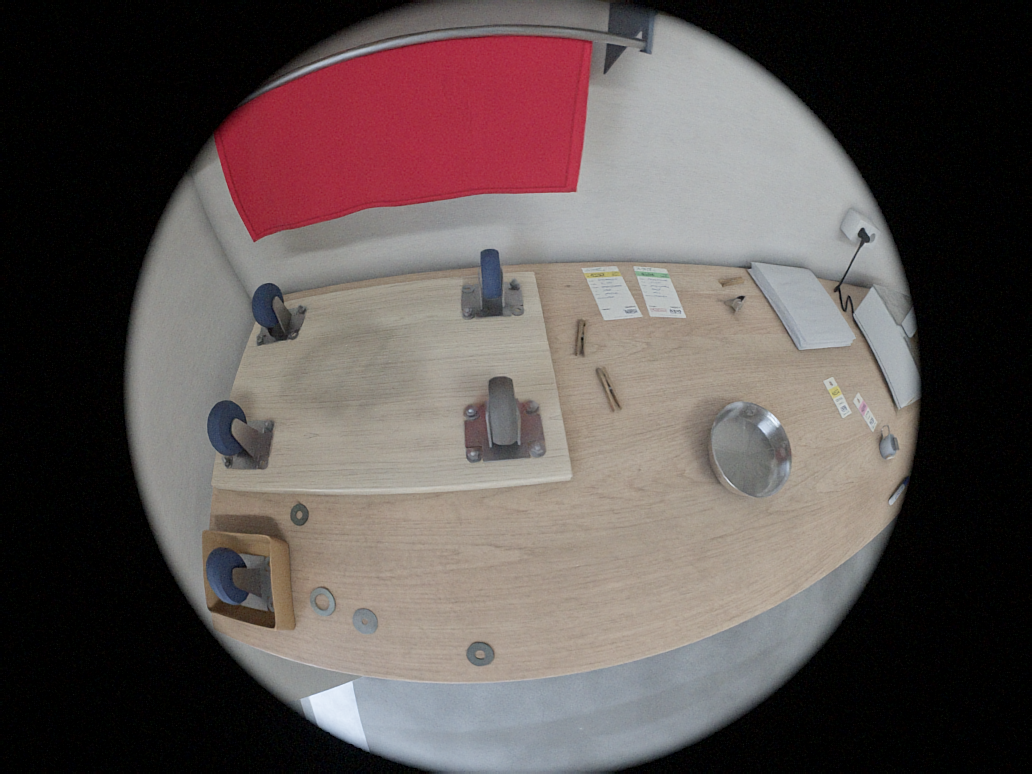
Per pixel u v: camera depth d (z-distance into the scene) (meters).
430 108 0.294
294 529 0.403
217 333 0.526
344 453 0.447
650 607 0.367
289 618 0.319
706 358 0.571
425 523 0.423
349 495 0.436
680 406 0.520
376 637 0.338
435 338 0.553
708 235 0.661
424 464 0.444
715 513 0.430
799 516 0.416
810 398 0.532
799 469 0.458
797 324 0.588
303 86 0.225
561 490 0.451
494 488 0.451
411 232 0.604
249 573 0.330
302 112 0.254
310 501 0.427
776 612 1.014
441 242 0.633
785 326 0.625
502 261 0.691
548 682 0.948
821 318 0.606
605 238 0.663
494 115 0.312
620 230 0.648
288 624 0.311
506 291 0.607
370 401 0.491
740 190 0.558
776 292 0.636
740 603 0.357
